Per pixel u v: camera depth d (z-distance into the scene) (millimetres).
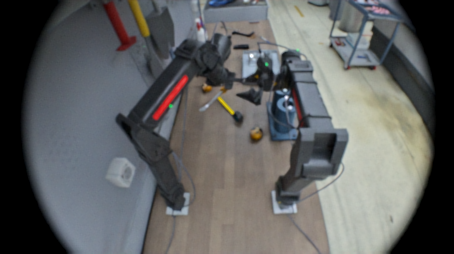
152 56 687
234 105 1018
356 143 1753
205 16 1779
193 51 407
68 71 360
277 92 811
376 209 1339
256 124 919
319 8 4111
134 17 560
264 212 655
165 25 789
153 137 384
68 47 355
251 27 1639
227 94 1081
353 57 2470
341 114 2006
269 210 658
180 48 418
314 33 3274
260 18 1777
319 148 346
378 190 1434
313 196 673
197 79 1201
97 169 442
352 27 3111
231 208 675
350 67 2544
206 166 795
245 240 601
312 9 4081
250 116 956
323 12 3936
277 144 834
